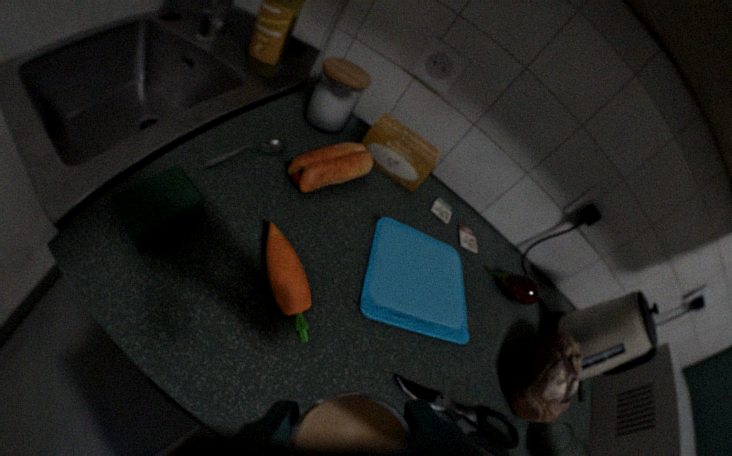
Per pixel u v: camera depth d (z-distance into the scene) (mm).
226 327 257
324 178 384
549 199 515
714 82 151
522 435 350
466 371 370
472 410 325
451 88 467
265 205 358
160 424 683
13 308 439
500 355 419
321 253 362
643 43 244
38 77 257
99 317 187
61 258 182
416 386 317
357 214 430
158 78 579
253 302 286
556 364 337
